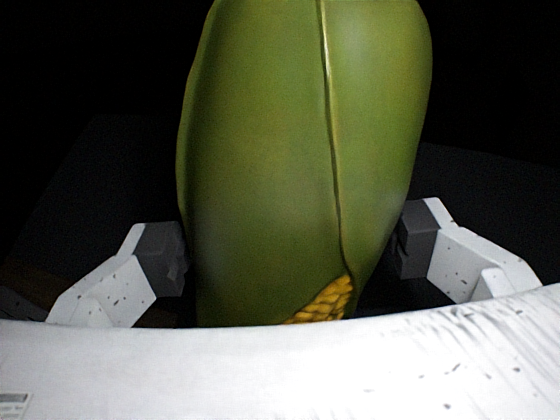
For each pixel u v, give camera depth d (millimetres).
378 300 323
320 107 55
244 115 60
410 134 63
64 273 361
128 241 91
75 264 367
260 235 69
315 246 69
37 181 1602
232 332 54
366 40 52
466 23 1710
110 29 2229
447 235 79
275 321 80
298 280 73
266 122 59
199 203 77
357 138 57
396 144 61
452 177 401
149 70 2085
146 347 51
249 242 71
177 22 2130
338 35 51
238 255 74
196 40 2228
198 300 100
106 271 80
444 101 1709
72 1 2019
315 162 60
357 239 67
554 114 1051
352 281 77
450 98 1723
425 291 323
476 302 53
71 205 420
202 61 69
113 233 389
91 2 2024
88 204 418
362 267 74
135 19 2137
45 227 402
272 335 52
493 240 347
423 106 64
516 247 338
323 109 55
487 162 411
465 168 407
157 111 1815
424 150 428
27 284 343
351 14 50
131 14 2101
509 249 338
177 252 100
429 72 64
